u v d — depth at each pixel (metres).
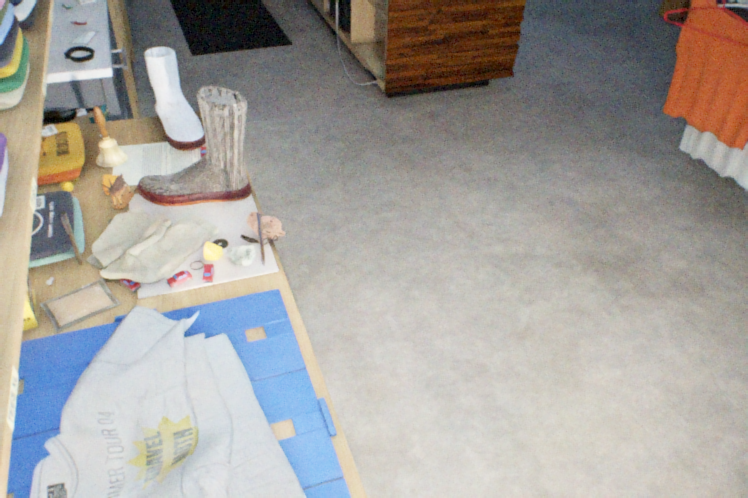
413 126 3.535
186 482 0.926
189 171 1.564
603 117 3.696
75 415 1.013
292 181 3.067
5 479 0.586
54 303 1.296
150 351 1.143
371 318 2.369
